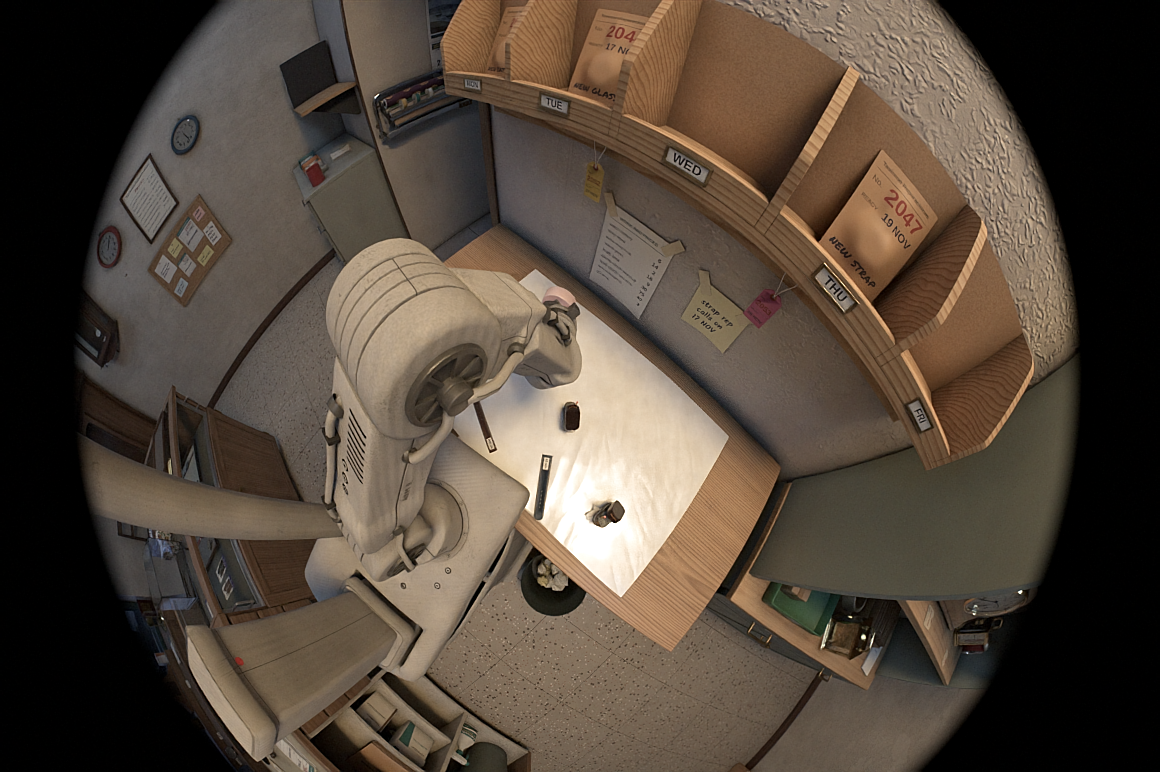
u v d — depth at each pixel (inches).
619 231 19.66
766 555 18.19
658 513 20.05
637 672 39.93
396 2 15.59
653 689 38.19
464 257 26.92
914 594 4.40
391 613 11.39
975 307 3.63
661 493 20.63
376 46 20.96
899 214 5.38
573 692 37.36
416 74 31.69
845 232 7.75
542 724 33.22
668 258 18.30
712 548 19.29
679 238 16.63
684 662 40.91
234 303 41.36
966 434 4.20
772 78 6.14
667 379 24.18
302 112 20.72
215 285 32.50
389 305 3.64
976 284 3.22
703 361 22.71
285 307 60.22
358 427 4.43
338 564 12.25
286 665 3.26
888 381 7.08
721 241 14.59
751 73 6.58
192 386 32.90
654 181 14.11
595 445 21.53
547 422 21.80
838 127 5.60
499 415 21.58
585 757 29.44
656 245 18.25
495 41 10.92
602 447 21.53
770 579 15.98
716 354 21.06
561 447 21.22
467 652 38.66
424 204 58.54
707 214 13.33
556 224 24.00
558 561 18.20
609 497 20.21
